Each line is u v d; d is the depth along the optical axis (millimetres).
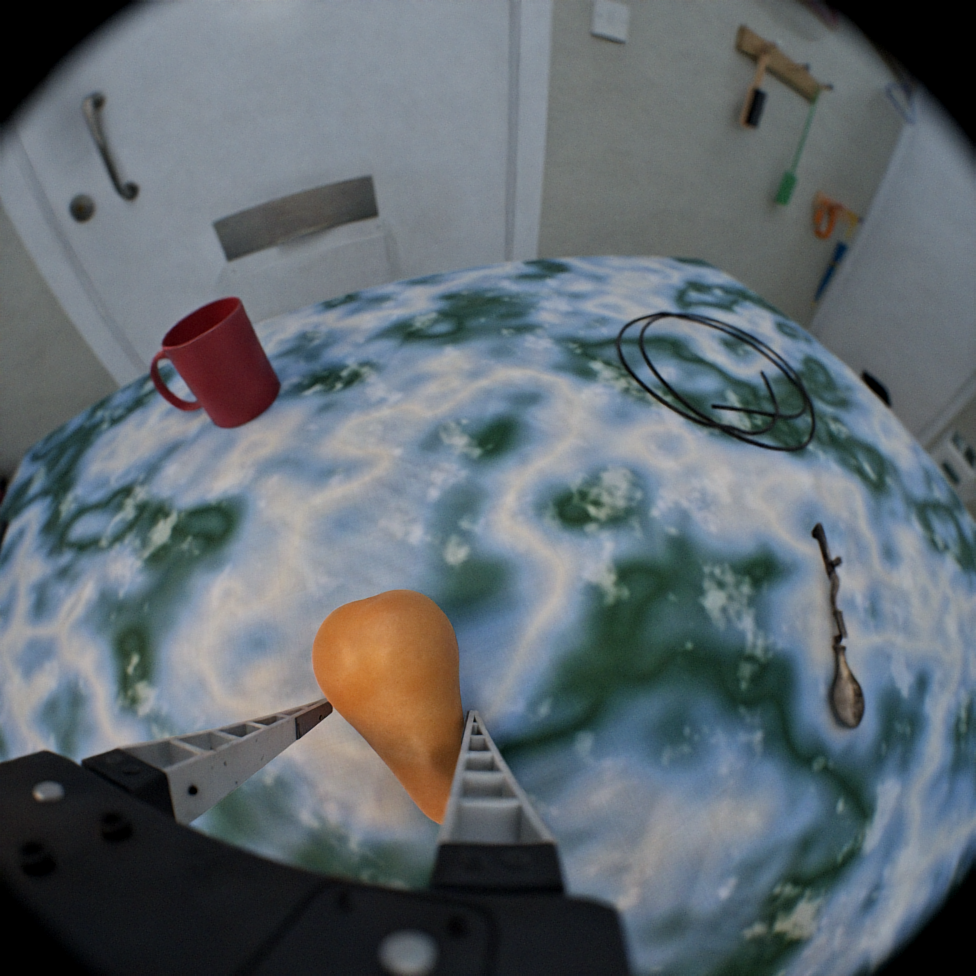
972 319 525
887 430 296
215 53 187
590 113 459
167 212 359
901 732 127
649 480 248
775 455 264
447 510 236
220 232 438
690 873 114
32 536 225
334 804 142
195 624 191
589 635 191
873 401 328
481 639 192
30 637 167
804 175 616
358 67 301
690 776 144
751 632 185
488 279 432
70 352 417
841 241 895
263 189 417
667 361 331
